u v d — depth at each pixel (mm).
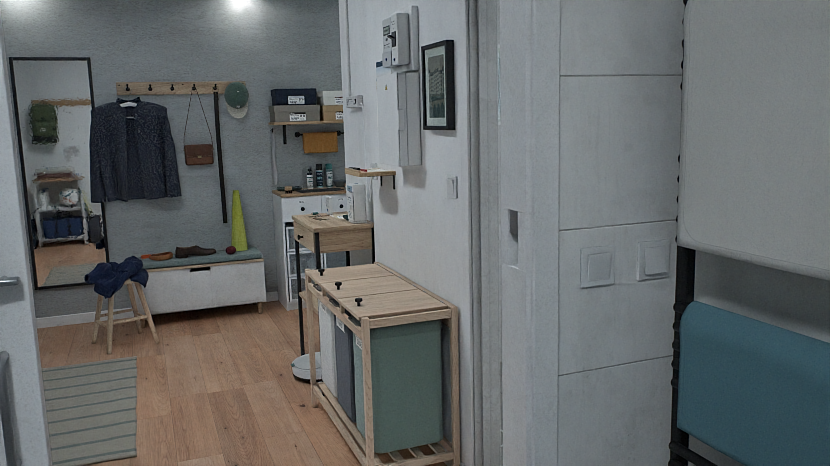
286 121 5215
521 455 1460
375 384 2635
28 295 1104
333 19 5469
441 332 2854
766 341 1201
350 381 2934
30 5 4736
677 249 1425
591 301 1444
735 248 1232
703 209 1296
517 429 1467
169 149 5009
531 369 1417
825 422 1100
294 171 5523
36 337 1134
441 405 2752
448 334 2787
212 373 4015
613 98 1396
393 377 2649
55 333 4877
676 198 1485
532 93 1328
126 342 4631
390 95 2893
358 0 3620
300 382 3840
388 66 2960
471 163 2469
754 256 1195
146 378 3965
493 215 2526
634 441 1535
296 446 3088
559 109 1347
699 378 1349
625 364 1499
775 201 1147
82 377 3992
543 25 1310
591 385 1473
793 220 1119
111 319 4413
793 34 1093
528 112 1337
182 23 5087
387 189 3340
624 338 1487
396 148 2877
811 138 1078
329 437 3166
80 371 4089
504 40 1387
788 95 1109
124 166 4960
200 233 5333
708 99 1262
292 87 5429
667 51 1426
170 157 5017
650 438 1551
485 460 2642
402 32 2822
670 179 1473
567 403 1457
